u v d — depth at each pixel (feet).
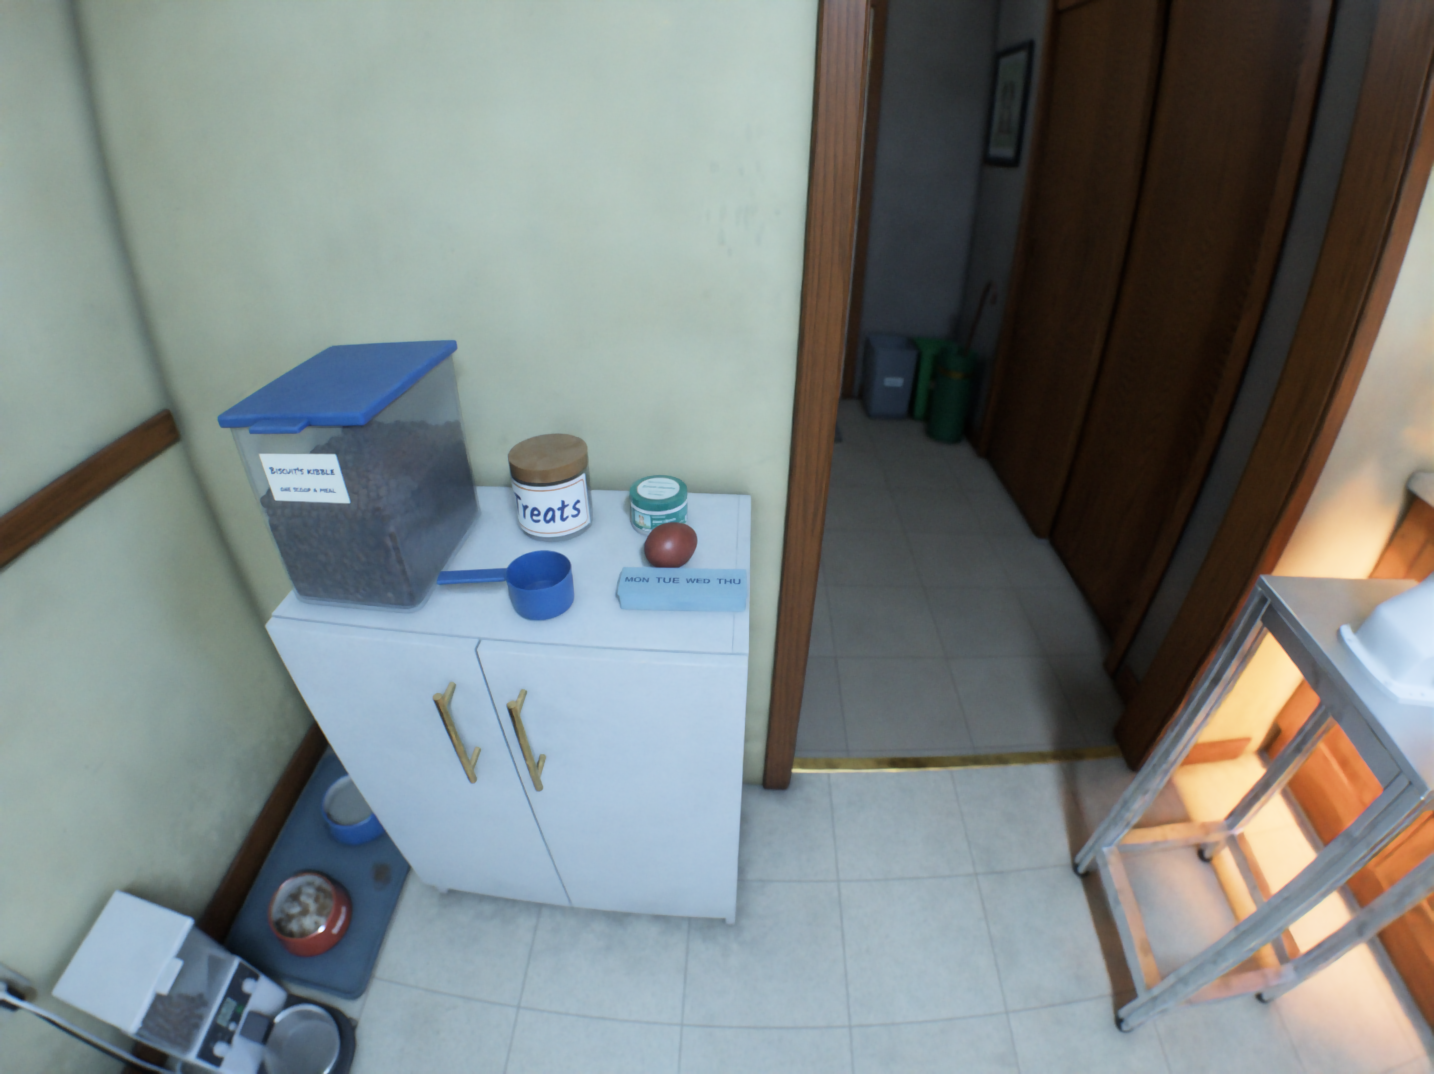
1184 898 3.544
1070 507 6.961
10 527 1.862
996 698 5.322
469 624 2.284
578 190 2.413
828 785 4.565
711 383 2.884
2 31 1.428
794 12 2.027
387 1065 2.585
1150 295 5.247
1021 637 6.011
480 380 2.873
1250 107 3.553
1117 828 3.425
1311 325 2.851
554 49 2.095
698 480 3.159
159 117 2.064
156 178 2.221
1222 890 3.545
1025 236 7.623
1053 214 6.881
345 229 2.453
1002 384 8.750
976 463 9.277
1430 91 1.814
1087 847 3.724
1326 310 2.723
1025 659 5.742
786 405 2.938
